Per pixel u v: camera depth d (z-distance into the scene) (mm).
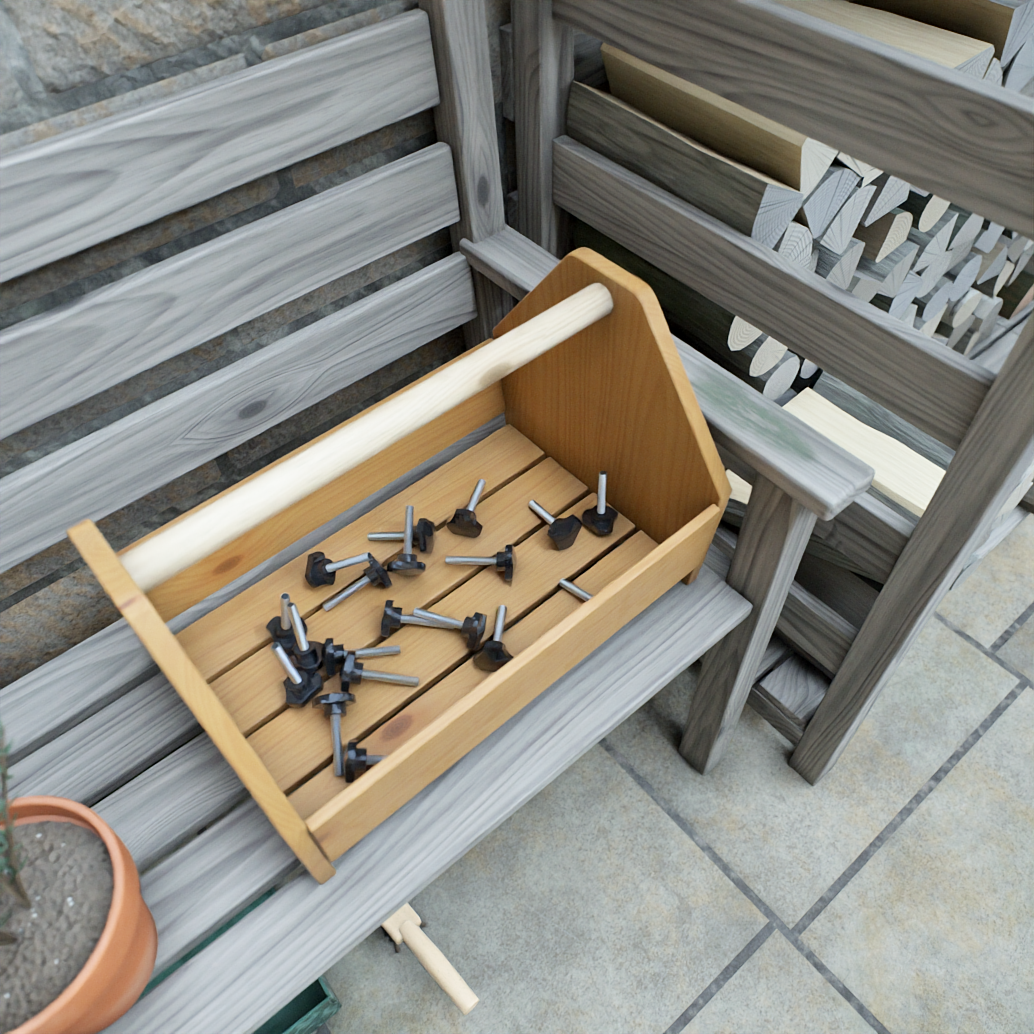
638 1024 1002
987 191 574
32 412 710
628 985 1027
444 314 938
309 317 912
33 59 612
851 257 954
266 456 992
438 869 700
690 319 928
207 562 790
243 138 705
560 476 917
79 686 808
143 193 678
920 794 1164
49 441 801
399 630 803
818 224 847
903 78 578
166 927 675
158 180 680
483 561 828
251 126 704
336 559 856
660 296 938
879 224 975
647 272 932
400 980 1036
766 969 1034
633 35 737
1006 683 1259
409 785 661
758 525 775
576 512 886
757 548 795
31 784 750
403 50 753
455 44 758
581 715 778
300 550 901
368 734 771
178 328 752
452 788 739
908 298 1135
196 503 965
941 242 1097
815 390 1086
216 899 687
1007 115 539
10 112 623
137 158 661
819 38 609
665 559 728
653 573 731
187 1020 634
